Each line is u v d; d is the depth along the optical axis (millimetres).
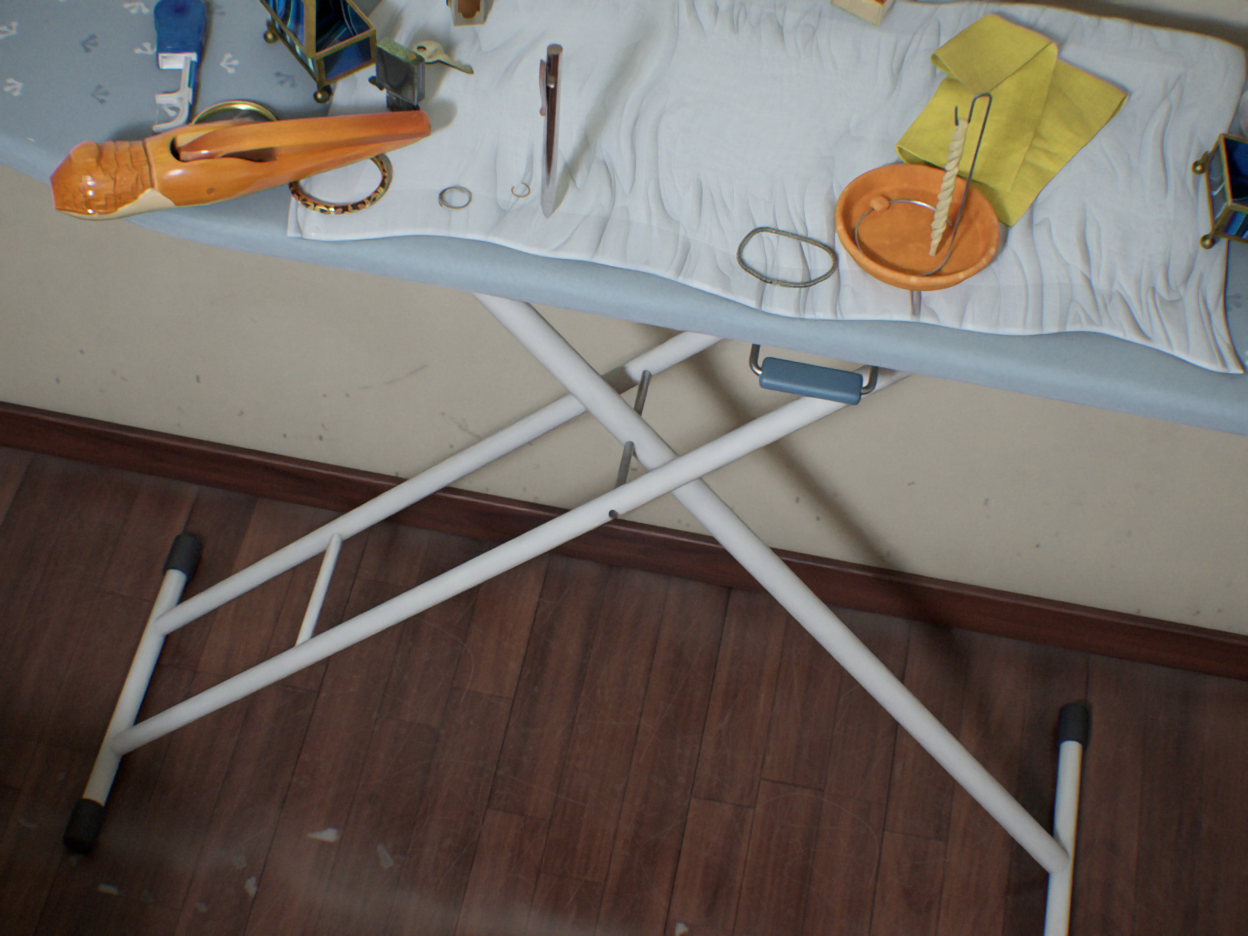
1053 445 2175
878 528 2314
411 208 1478
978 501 2255
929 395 2155
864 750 2288
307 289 2201
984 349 1437
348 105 1538
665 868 2185
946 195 1424
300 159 1456
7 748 2213
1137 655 2370
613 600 2387
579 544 2398
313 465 2390
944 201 1429
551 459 2325
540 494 2371
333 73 1534
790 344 1450
